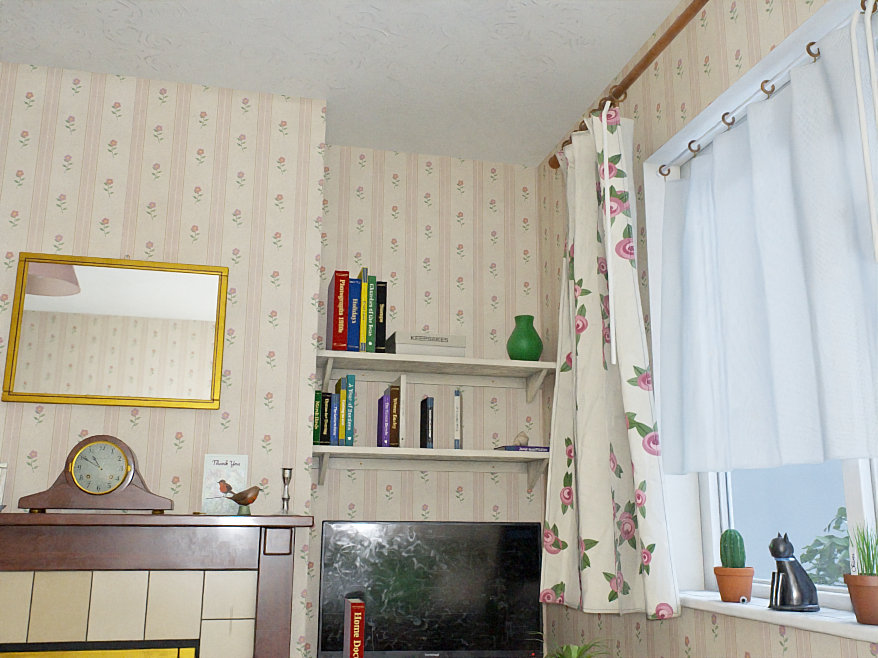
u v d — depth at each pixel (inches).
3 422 97.48
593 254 94.75
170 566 93.99
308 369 106.98
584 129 100.89
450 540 110.13
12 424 97.65
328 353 112.35
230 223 108.66
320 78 109.78
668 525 82.61
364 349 113.43
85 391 99.76
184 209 107.66
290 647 99.48
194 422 102.39
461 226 131.11
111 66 107.30
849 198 69.14
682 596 81.53
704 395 85.73
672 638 86.63
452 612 108.18
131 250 105.02
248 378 105.00
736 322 81.95
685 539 90.72
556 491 97.74
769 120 78.88
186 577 94.60
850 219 69.09
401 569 108.75
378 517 118.67
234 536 96.22
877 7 69.40
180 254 106.33
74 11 95.75
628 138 94.47
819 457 71.55
